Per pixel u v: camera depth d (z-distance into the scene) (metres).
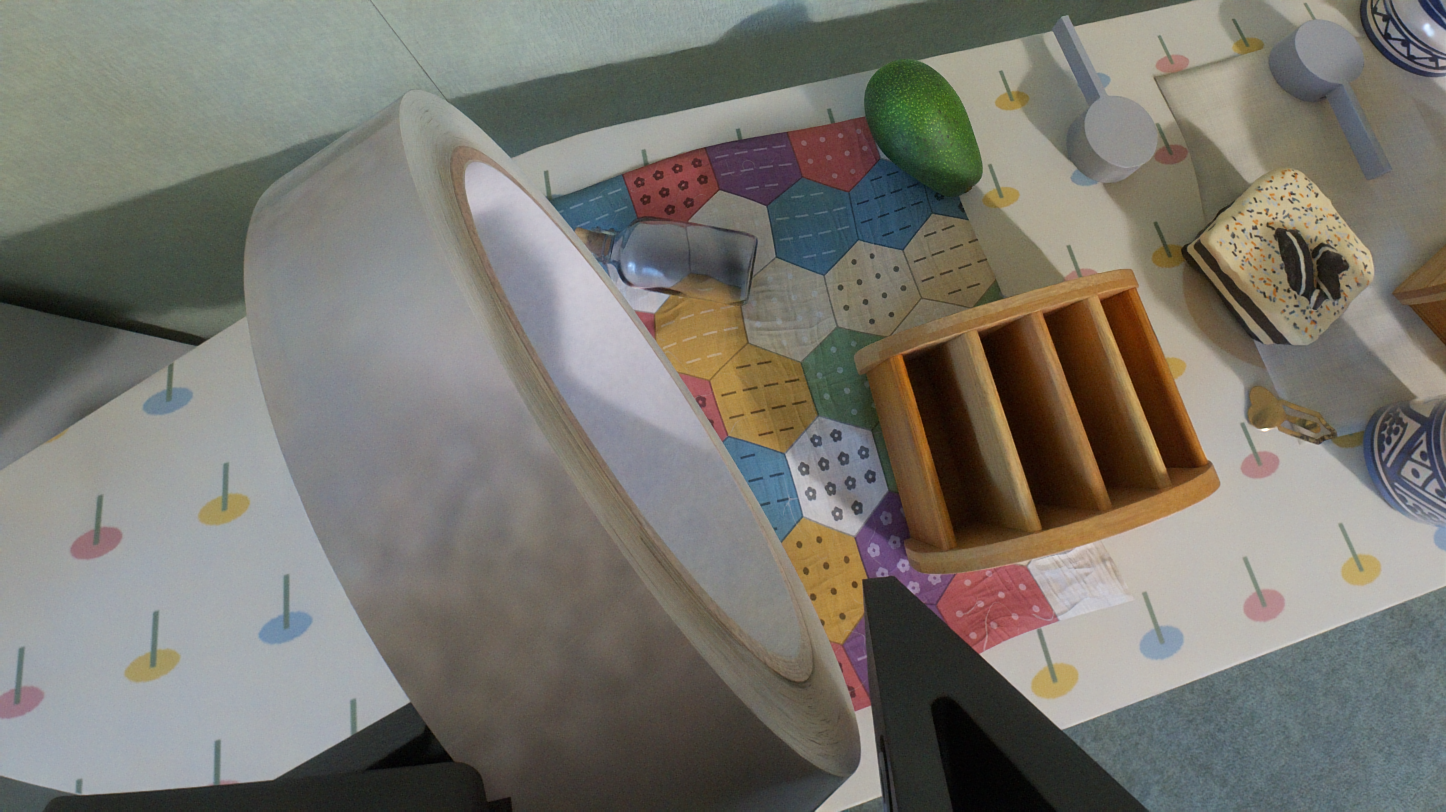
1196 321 0.493
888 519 0.437
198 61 0.467
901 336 0.394
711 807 0.073
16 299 0.701
